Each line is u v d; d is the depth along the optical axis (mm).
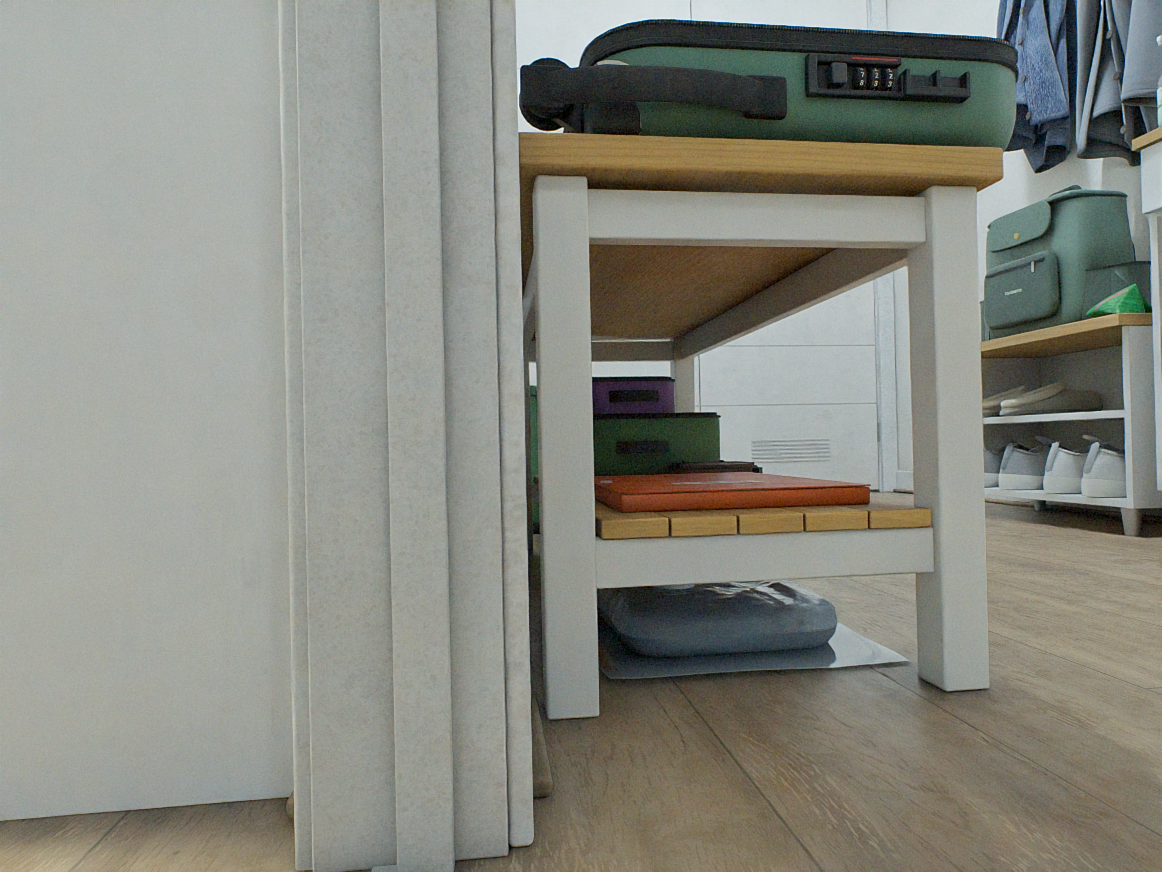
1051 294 1706
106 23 449
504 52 397
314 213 377
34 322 442
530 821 395
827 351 2877
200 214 455
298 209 382
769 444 2839
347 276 379
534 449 1779
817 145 593
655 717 579
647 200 600
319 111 378
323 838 375
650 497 646
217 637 454
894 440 2890
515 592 395
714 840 399
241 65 459
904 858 378
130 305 449
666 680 668
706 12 2826
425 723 370
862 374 2895
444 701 372
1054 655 717
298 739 379
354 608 378
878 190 635
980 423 626
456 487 385
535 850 393
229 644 455
